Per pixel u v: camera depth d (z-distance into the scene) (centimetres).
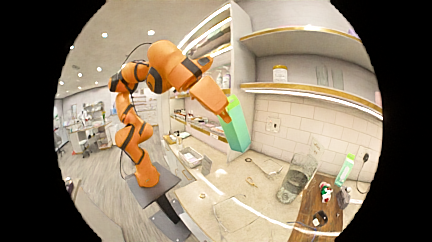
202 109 108.1
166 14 53.5
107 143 163.7
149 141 260.2
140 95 385.6
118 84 28.9
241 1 40.4
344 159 16.4
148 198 32.3
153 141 264.3
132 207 54.5
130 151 33.0
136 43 90.3
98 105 207.7
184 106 143.9
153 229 40.1
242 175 41.6
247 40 35.9
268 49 40.2
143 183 39.2
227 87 58.3
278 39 28.0
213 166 70.4
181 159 76.3
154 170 48.2
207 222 18.5
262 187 32.5
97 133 123.6
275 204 22.5
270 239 9.5
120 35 46.7
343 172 12.3
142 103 403.1
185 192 30.1
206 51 89.8
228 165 50.0
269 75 51.3
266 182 35.0
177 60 18.5
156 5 31.3
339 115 21.0
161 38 105.6
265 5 29.4
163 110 123.1
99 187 41.8
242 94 49.8
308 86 21.8
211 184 36.0
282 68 32.6
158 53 16.7
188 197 27.9
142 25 55.1
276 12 27.9
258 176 39.8
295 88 25.8
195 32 69.2
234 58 40.4
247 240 11.3
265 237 10.8
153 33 84.3
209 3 48.0
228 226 17.1
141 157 38.3
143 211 57.7
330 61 18.2
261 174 41.0
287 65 40.8
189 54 92.9
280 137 51.1
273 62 46.9
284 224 13.0
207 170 56.0
